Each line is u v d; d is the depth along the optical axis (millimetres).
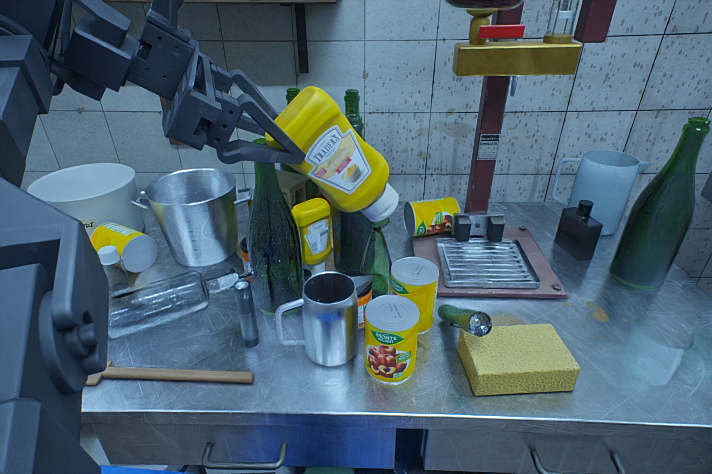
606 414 598
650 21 924
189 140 310
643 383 641
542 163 1088
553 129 1044
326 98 389
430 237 960
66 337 109
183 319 763
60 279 110
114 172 1028
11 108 186
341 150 413
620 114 1022
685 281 842
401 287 685
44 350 101
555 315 763
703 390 632
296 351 697
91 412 613
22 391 89
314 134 393
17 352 93
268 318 762
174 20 322
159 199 903
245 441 657
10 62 207
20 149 185
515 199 1140
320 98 386
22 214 126
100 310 128
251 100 337
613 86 991
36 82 218
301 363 676
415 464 1211
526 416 595
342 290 688
